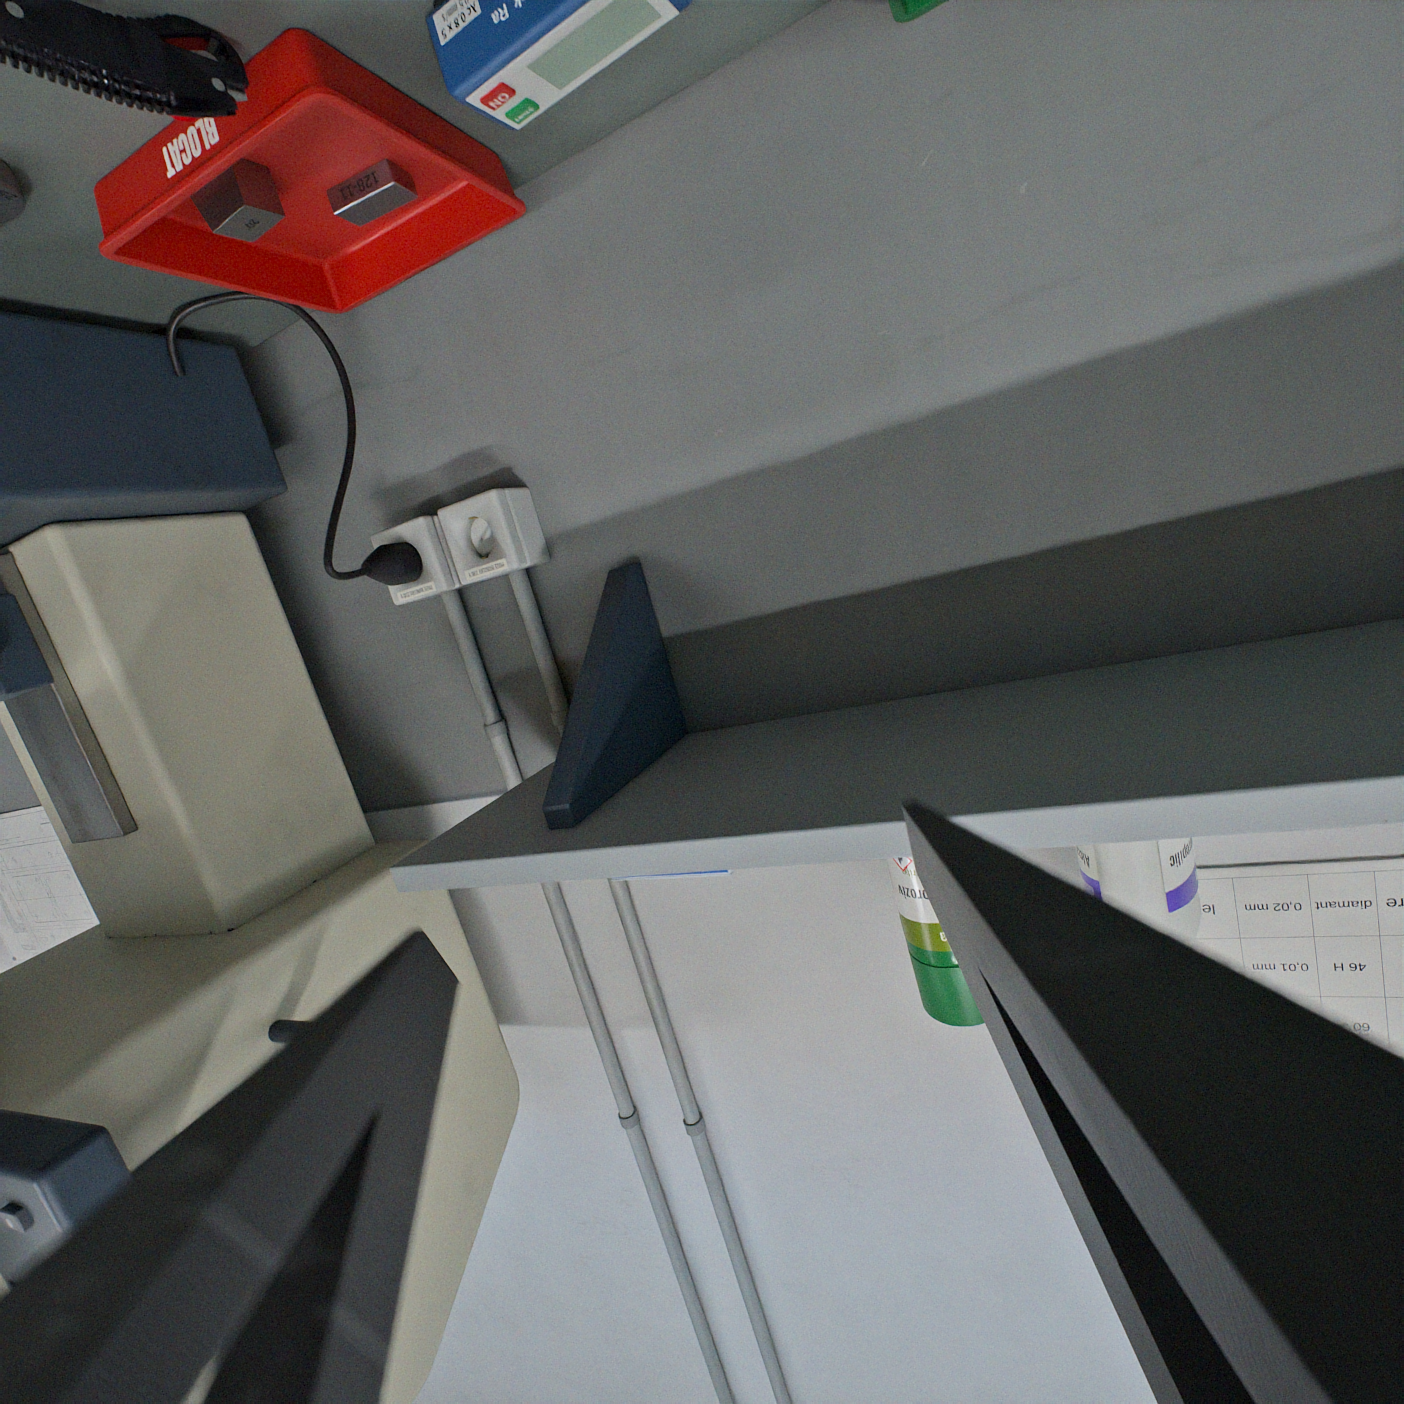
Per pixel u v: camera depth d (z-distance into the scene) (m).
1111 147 0.464
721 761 0.583
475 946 0.918
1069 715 0.469
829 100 0.514
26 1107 0.469
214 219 0.476
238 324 0.687
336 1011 0.076
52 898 1.301
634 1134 0.881
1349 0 0.407
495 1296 1.141
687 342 0.600
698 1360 0.994
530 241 0.625
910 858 0.517
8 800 1.263
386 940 0.721
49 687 0.638
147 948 0.694
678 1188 0.908
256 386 0.785
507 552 0.661
